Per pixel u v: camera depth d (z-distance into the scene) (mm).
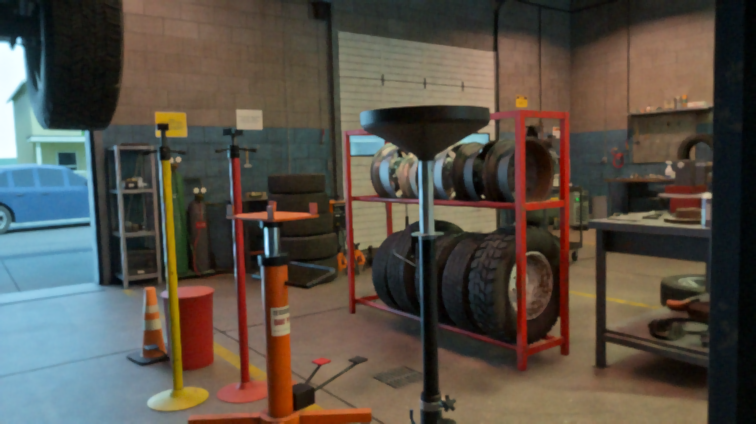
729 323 925
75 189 13065
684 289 4371
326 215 6038
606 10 10432
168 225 2960
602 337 3325
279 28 7421
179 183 6383
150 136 6530
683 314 3614
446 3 9122
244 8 7126
